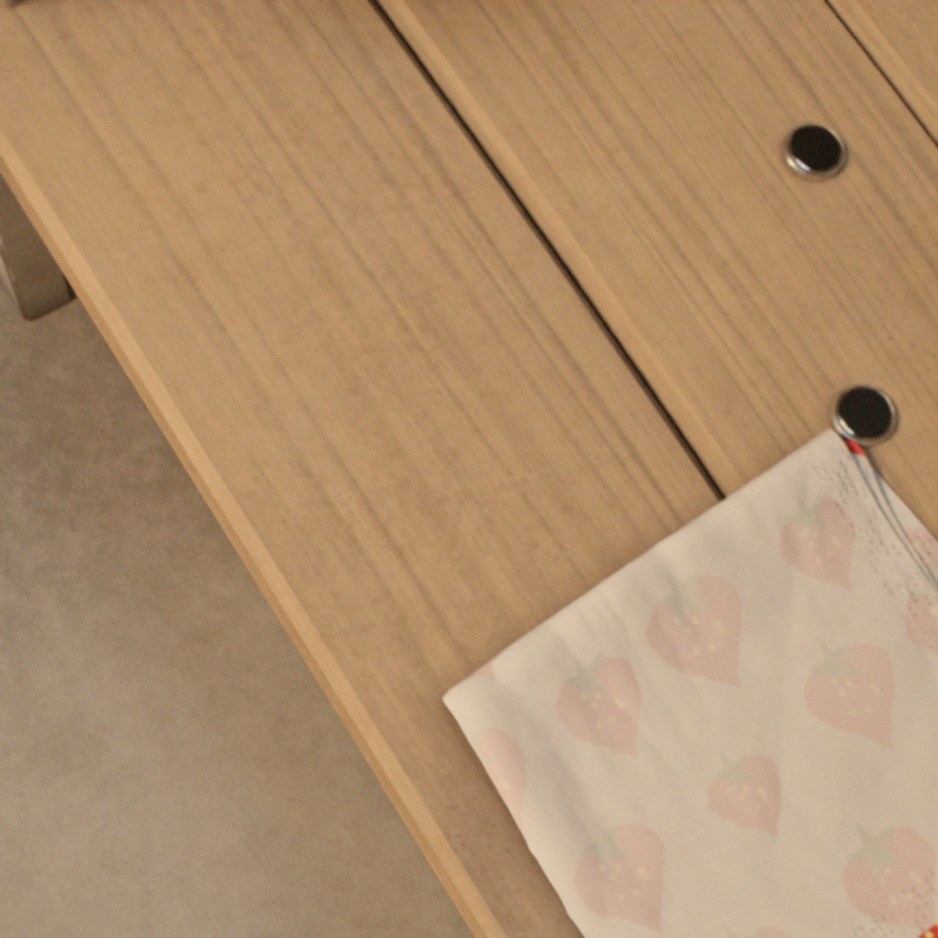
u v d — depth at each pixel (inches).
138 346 13.63
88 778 42.94
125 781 42.94
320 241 13.85
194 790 42.93
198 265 13.79
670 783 12.79
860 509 13.22
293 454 13.46
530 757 12.59
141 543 44.26
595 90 14.21
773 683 12.97
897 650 13.05
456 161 14.04
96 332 45.48
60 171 13.94
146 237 13.83
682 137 14.14
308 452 13.46
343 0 14.35
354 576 13.26
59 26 14.24
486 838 12.85
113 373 45.24
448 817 12.88
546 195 13.99
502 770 12.53
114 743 43.14
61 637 43.69
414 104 14.14
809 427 13.60
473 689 12.64
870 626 13.09
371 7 14.34
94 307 13.98
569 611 12.90
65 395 45.08
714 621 13.02
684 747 12.85
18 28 14.23
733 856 12.69
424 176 14.00
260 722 43.33
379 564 13.28
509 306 13.77
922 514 13.47
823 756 12.86
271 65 14.20
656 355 13.70
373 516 13.36
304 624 13.24
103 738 43.16
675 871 12.65
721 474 13.61
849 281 13.89
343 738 43.29
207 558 44.21
